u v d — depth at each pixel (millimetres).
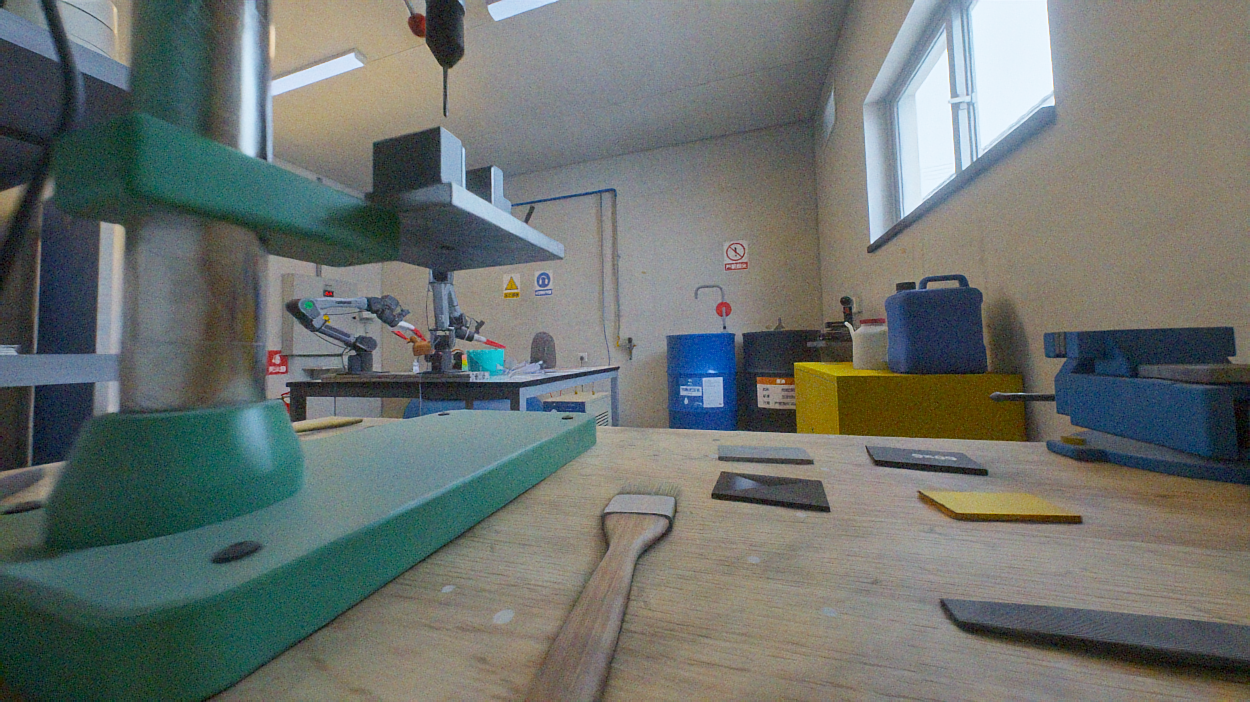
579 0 2095
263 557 163
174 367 203
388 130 3252
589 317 3802
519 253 455
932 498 286
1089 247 741
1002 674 141
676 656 153
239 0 230
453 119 3124
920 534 245
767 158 3346
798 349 2599
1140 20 633
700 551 231
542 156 3752
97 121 711
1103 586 189
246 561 160
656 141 3536
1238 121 515
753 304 3337
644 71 2643
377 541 199
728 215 3429
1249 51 502
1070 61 767
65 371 525
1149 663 144
